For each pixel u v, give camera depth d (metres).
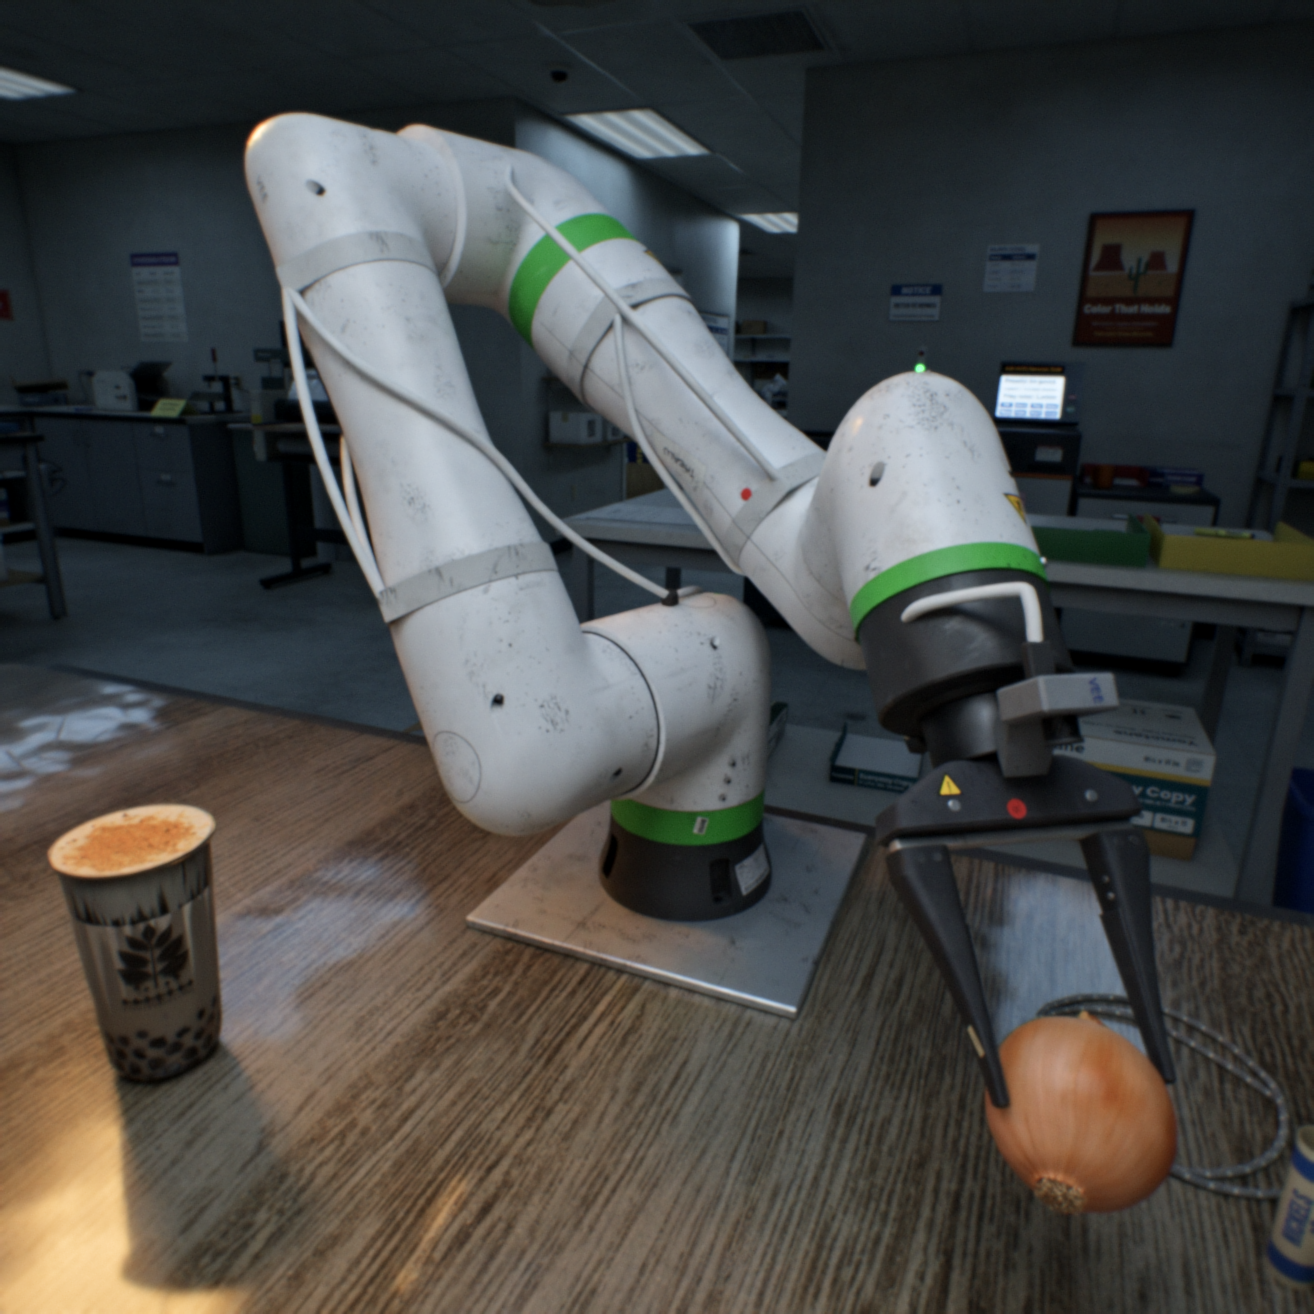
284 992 0.660
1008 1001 0.667
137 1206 0.491
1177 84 4.043
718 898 0.755
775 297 14.571
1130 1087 0.363
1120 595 1.762
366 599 4.982
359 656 4.005
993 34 4.070
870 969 0.700
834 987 0.678
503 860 0.843
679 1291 0.452
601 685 0.608
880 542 0.466
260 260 6.071
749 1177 0.516
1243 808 2.754
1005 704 0.403
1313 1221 0.447
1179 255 4.195
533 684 0.572
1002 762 0.420
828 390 4.940
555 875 0.802
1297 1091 0.588
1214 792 2.858
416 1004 0.651
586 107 5.351
